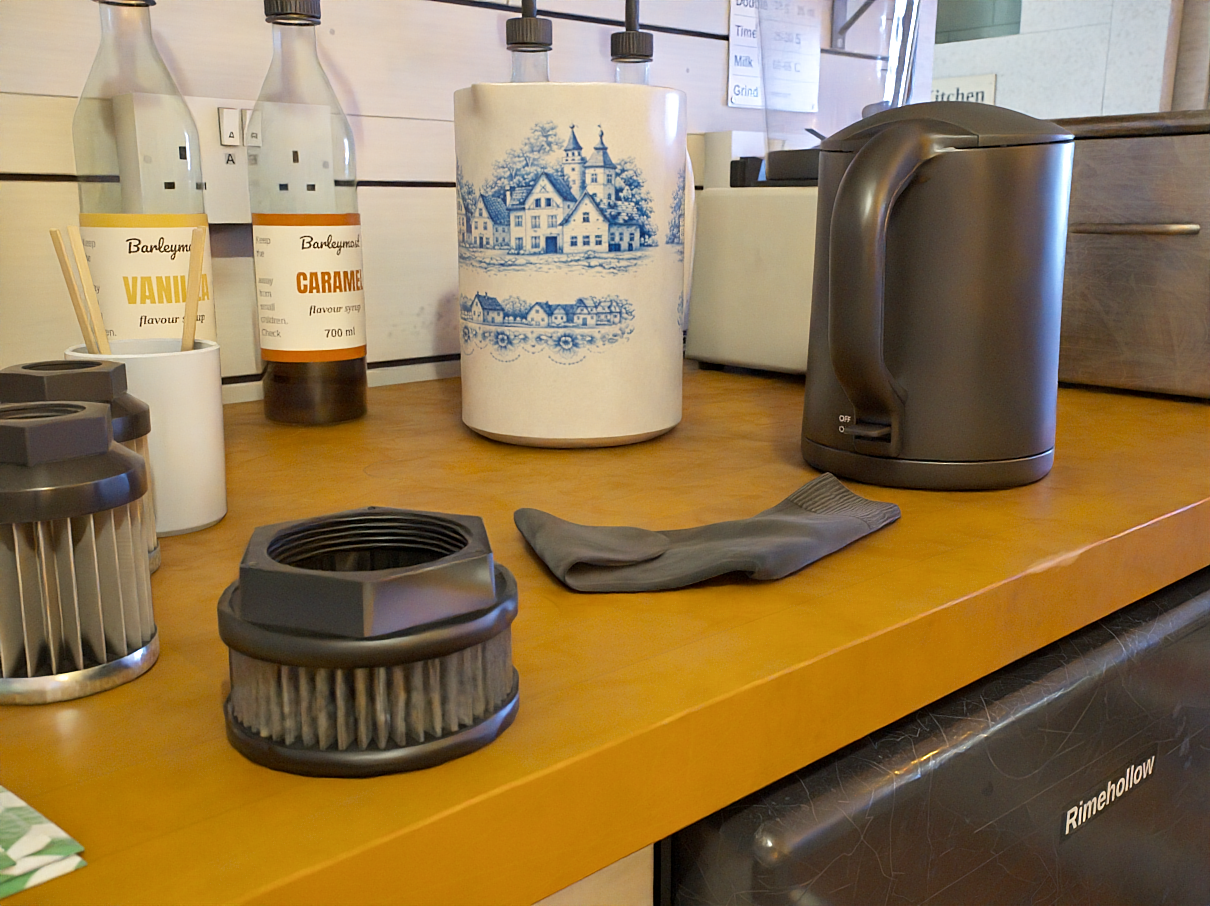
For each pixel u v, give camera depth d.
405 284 0.994
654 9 1.133
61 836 0.286
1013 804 0.487
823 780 0.417
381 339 0.987
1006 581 0.484
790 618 0.438
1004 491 0.630
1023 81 2.167
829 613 0.444
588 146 0.684
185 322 0.533
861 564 0.503
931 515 0.582
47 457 0.358
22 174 0.789
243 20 0.866
